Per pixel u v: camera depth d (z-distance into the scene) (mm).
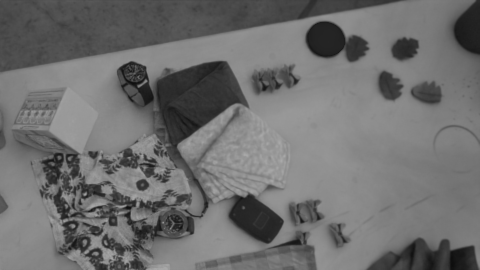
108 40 1659
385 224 791
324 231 784
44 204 772
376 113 835
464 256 734
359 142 821
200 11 1700
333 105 834
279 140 786
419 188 808
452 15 885
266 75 828
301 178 802
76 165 780
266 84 820
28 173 783
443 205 803
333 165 810
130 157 750
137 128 809
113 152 798
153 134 796
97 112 735
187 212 769
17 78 819
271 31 861
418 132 830
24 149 792
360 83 846
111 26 1671
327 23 858
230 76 756
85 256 741
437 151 824
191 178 771
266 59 848
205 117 750
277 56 850
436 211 800
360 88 844
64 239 755
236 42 853
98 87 822
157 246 766
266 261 766
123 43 1659
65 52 1642
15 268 749
